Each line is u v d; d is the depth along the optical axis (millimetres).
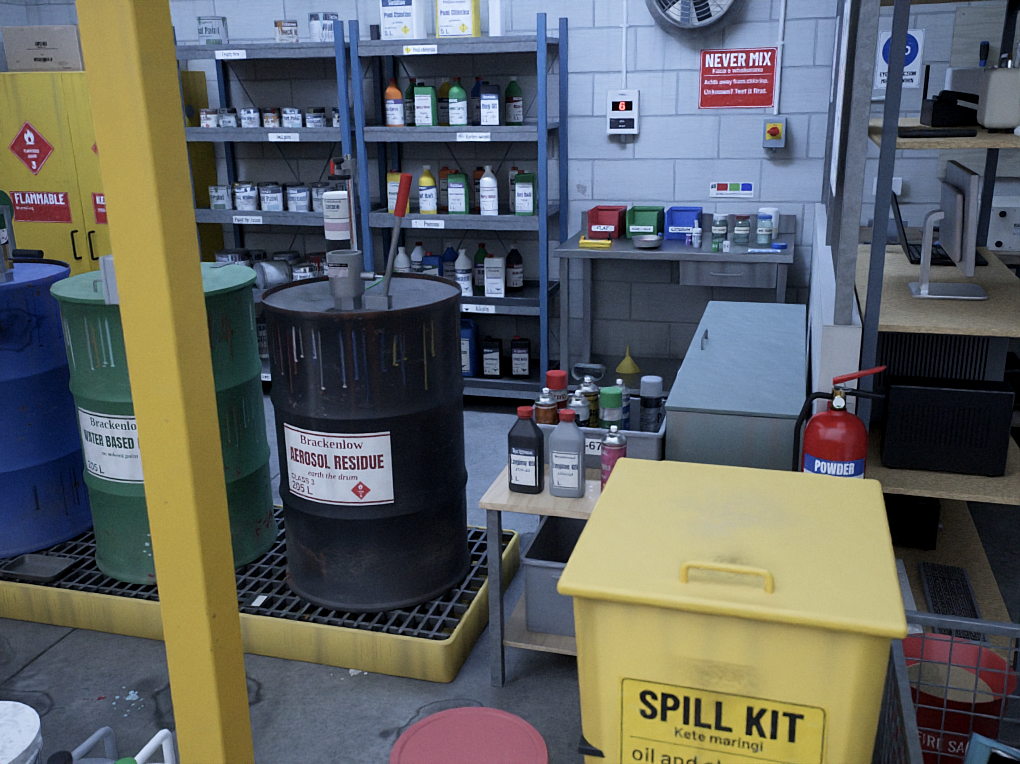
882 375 2949
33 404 3140
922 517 3137
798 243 4647
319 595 2844
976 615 2763
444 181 4883
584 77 4707
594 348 5077
